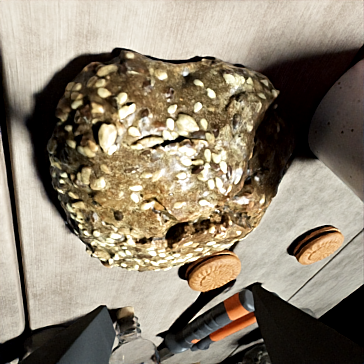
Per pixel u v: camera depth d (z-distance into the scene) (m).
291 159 0.174
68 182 0.105
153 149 0.096
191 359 0.429
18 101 0.101
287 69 0.125
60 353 0.052
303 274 0.316
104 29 0.093
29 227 0.144
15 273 0.169
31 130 0.109
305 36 0.116
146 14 0.094
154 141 0.095
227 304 0.256
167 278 0.227
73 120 0.093
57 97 0.104
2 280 0.166
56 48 0.093
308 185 0.194
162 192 0.104
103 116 0.090
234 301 0.252
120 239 0.113
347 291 0.428
